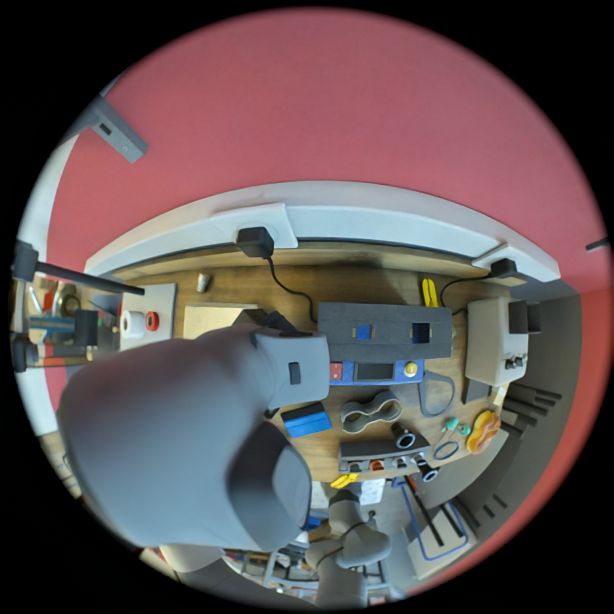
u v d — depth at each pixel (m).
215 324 0.307
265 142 0.098
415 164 0.105
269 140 0.097
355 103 0.058
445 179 0.109
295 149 0.109
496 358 0.207
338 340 0.218
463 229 0.131
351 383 0.284
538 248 0.113
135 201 0.120
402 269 0.345
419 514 0.789
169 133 0.057
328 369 0.144
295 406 0.334
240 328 0.136
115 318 0.583
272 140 0.097
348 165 0.125
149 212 0.154
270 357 0.131
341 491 0.368
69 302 1.471
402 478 1.006
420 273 0.344
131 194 0.105
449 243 0.166
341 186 0.144
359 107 0.061
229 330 0.122
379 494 0.428
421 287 0.341
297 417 0.326
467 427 0.268
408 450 0.250
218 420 0.056
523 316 0.159
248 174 0.136
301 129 0.087
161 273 0.397
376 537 0.143
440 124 0.053
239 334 0.122
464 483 0.299
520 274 0.245
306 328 0.351
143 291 0.381
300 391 0.137
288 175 0.143
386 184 0.143
